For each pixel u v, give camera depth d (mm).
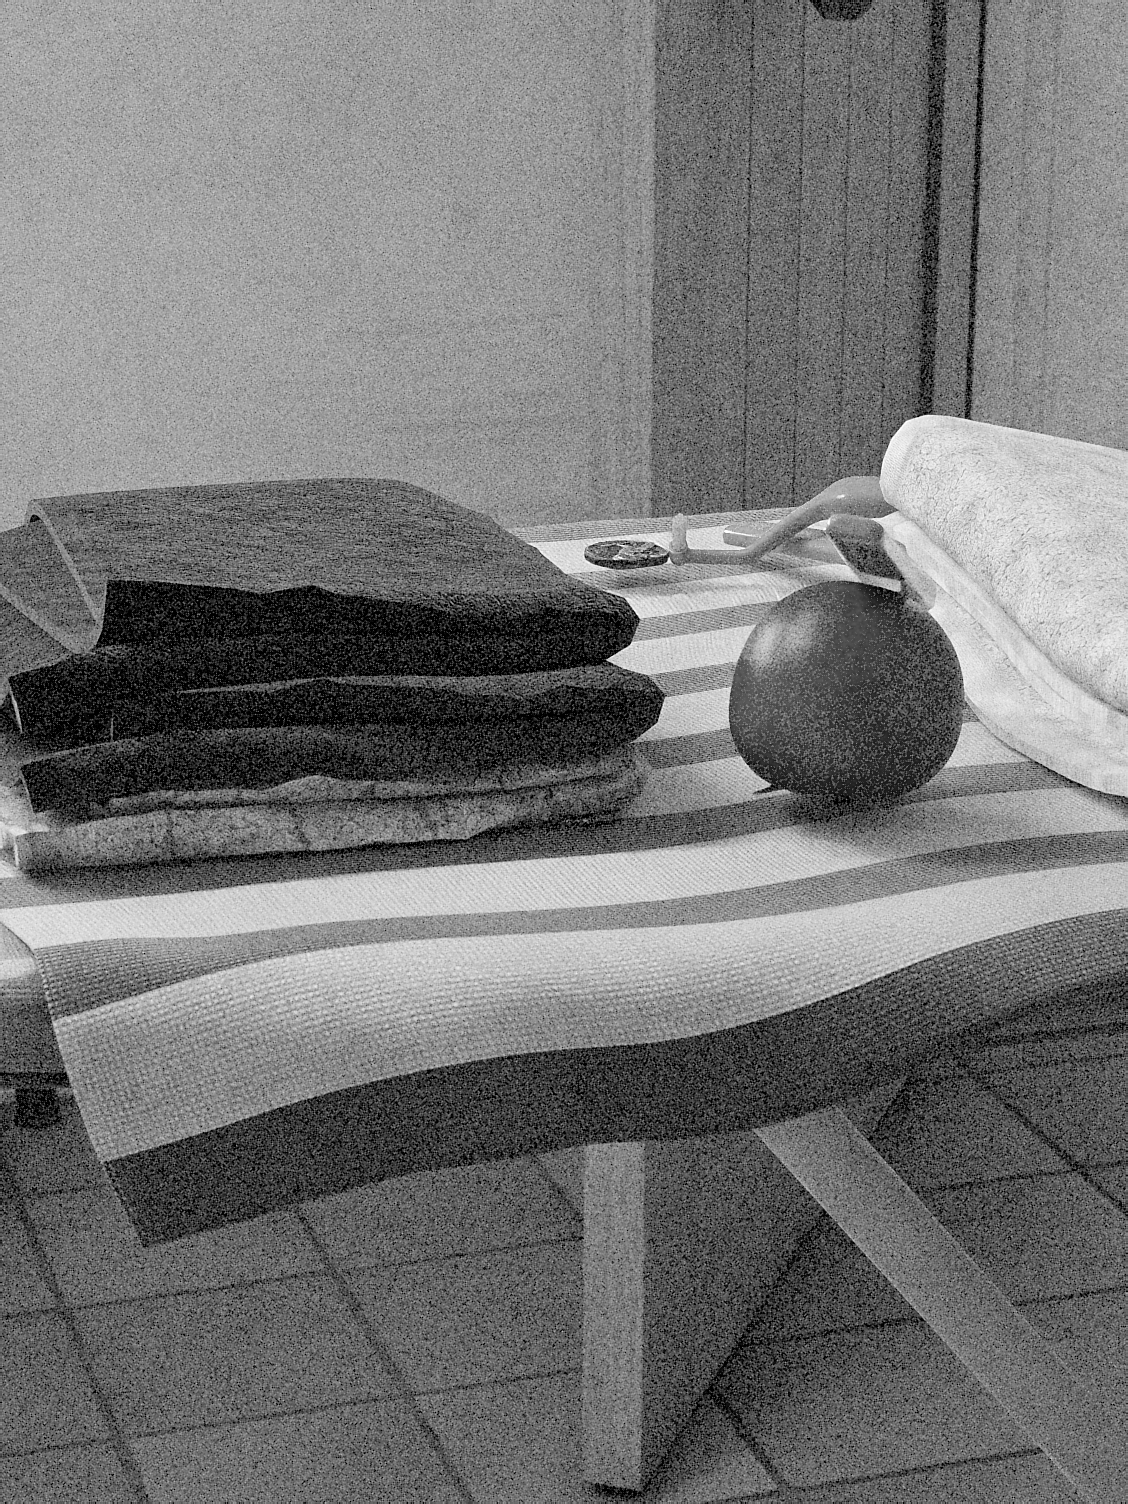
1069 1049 3019
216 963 762
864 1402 2422
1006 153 2840
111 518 943
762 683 835
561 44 2809
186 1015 755
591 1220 2237
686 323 2115
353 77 2766
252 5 2726
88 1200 2730
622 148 2029
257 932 782
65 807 841
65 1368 2469
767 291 2318
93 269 2747
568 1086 764
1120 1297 2574
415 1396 2435
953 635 954
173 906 801
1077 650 895
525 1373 2462
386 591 846
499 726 839
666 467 2106
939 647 838
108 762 808
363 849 838
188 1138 757
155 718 820
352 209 2796
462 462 2886
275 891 810
